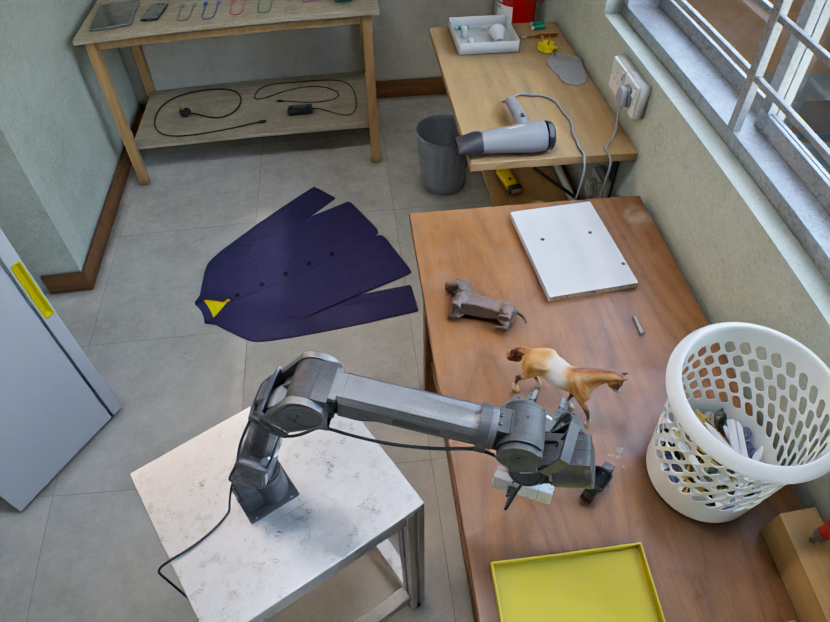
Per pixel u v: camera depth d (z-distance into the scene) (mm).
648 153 1512
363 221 2590
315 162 2871
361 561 1687
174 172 2842
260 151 2936
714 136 1273
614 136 1582
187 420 1980
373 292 2330
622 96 1490
